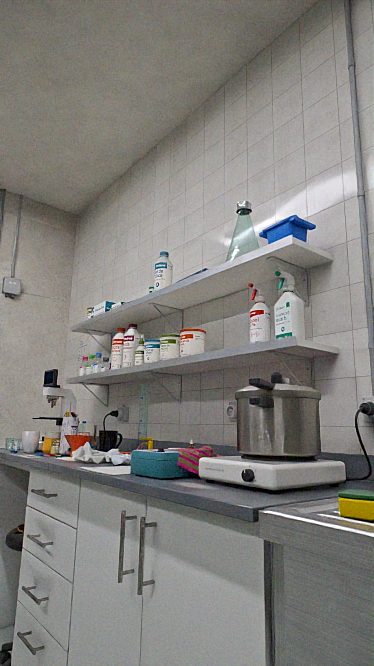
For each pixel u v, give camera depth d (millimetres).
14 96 2212
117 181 2933
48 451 1996
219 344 1836
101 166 2794
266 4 1702
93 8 1735
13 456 1854
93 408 2694
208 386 1851
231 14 1747
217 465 1045
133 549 1100
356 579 599
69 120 2378
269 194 1734
